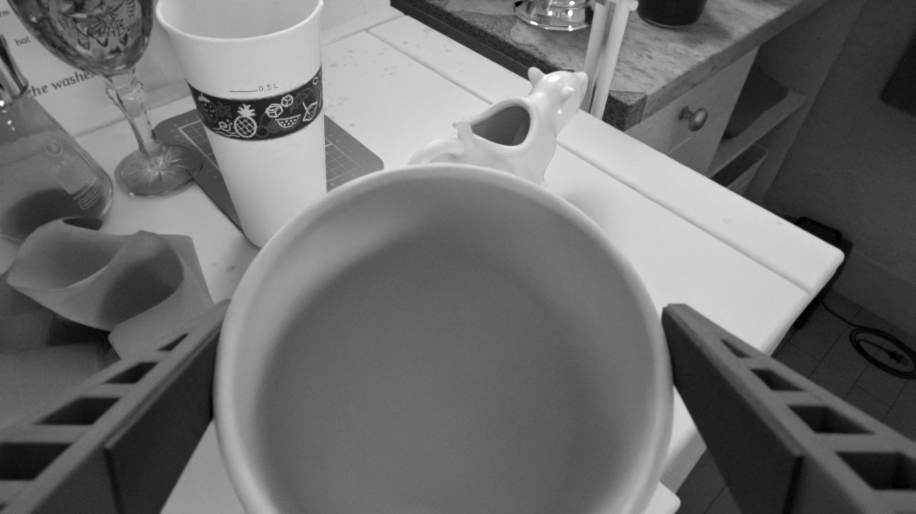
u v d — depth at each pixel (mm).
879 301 1635
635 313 127
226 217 477
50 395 317
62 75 546
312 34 354
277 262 122
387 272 175
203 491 332
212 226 470
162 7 348
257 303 121
